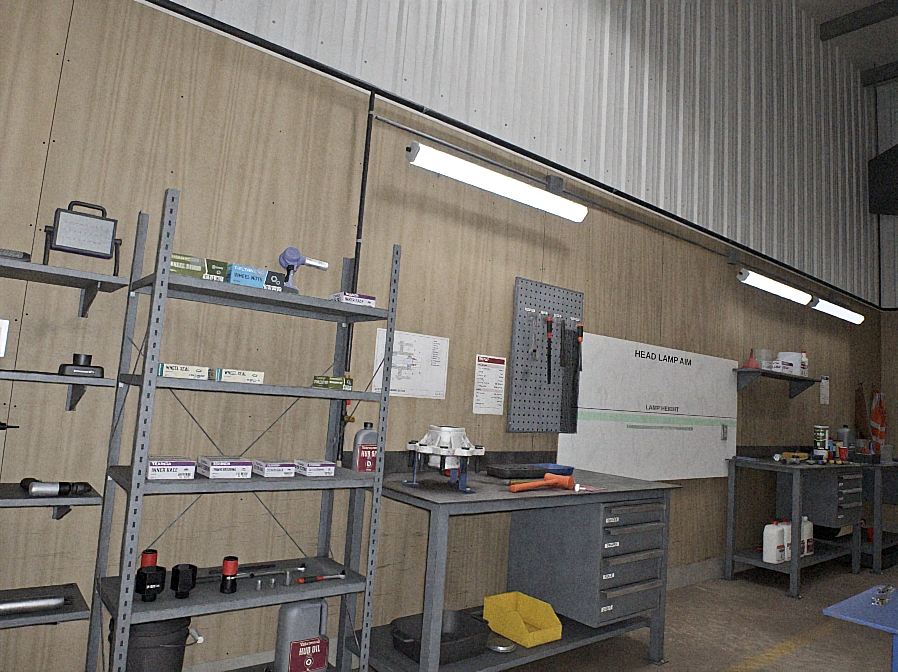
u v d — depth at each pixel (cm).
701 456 448.6
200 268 206.6
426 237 304.9
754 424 510.6
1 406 194.8
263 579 221.4
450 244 314.2
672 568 427.3
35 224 202.7
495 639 260.4
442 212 311.8
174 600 192.5
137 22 224.9
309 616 234.3
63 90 209.1
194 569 197.1
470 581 313.3
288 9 265.4
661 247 433.9
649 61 435.5
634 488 288.0
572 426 360.7
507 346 336.2
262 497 247.8
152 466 190.1
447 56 320.7
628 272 408.0
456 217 317.4
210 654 232.0
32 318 201.2
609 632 284.6
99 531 208.7
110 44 219.0
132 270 216.9
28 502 174.4
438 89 313.5
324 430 266.2
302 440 259.7
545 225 359.3
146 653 190.5
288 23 265.2
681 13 469.8
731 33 520.9
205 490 193.8
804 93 612.8
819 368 601.4
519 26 355.8
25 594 190.4
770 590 436.8
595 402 374.7
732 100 515.5
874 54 686.8
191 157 235.8
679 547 433.5
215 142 241.8
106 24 218.3
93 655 205.5
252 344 248.0
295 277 260.8
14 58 200.2
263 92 255.0
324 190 271.0
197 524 231.5
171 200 190.6
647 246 423.1
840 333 640.5
